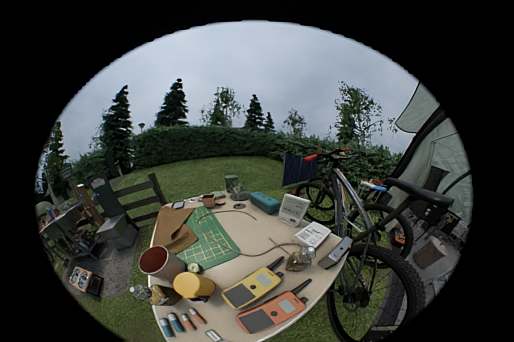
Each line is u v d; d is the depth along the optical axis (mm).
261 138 6427
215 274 150
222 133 4597
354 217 693
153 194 1619
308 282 112
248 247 235
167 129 2865
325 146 3574
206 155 4773
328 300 233
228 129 4690
